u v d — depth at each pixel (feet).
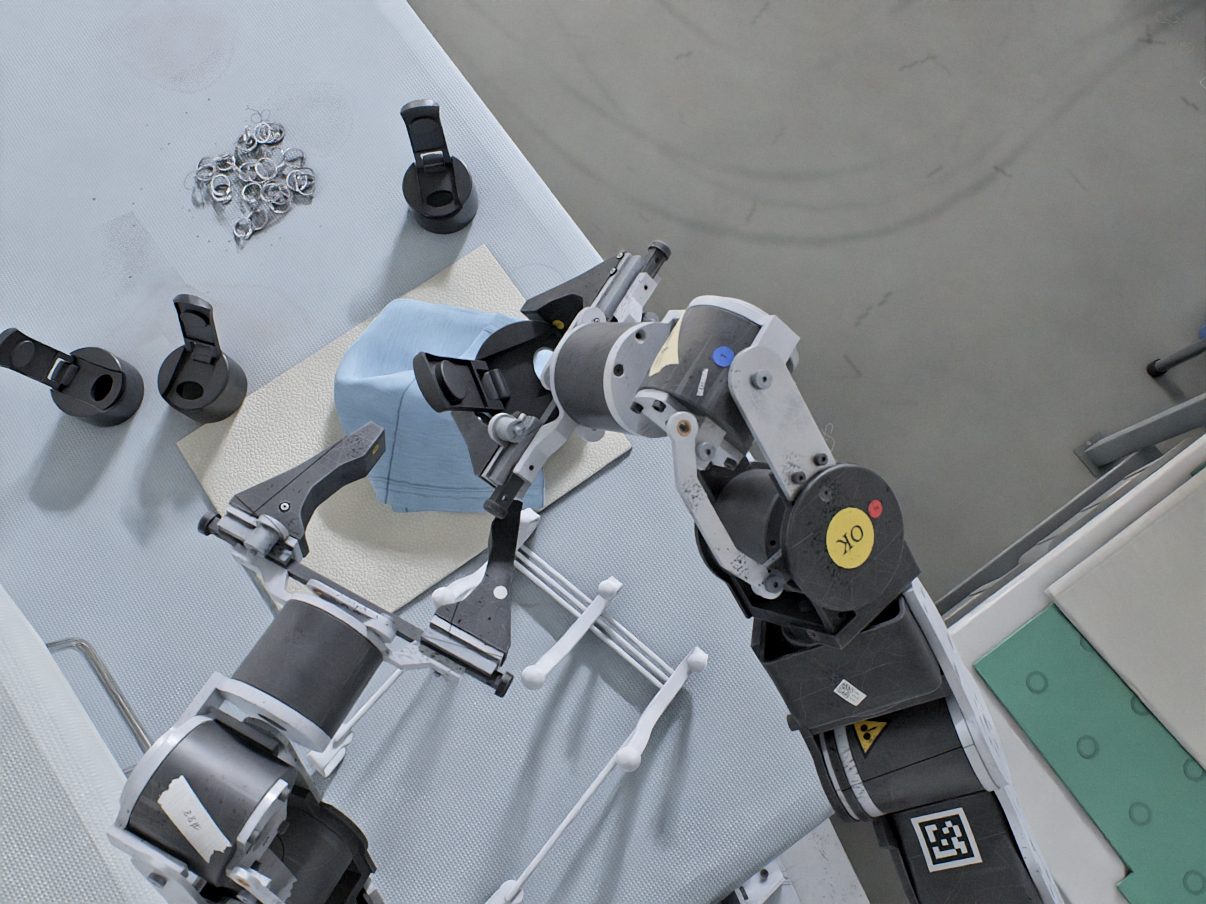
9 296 2.856
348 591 1.477
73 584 2.659
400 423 2.686
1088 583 2.917
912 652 1.295
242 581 2.655
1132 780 2.801
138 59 3.033
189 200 2.919
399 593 2.628
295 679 1.322
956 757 1.366
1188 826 2.770
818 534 1.222
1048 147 6.171
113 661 2.610
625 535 2.670
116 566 2.669
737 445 1.244
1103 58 6.312
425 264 2.862
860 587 1.258
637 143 6.216
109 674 2.361
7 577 2.666
